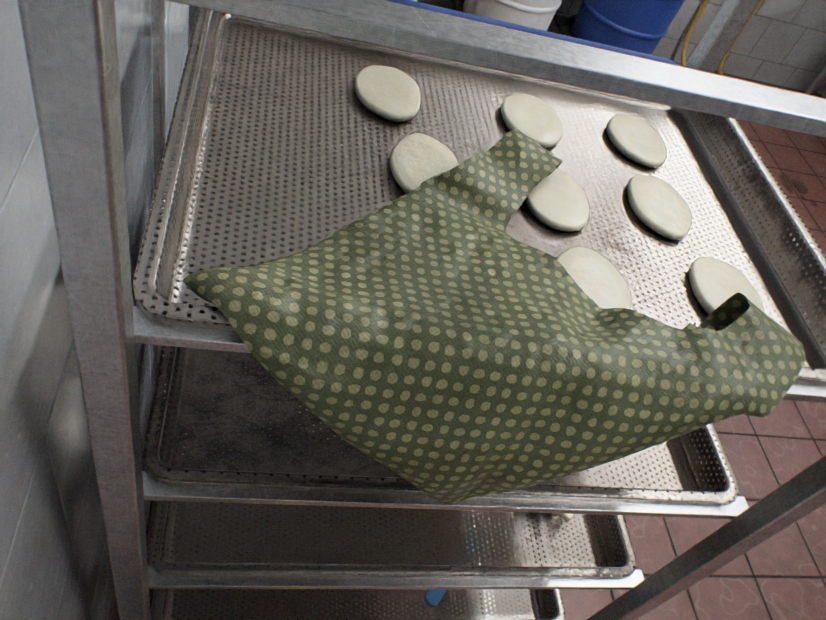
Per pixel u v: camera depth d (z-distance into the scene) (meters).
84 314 0.344
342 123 0.650
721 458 0.736
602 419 0.482
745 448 1.923
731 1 0.790
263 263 0.513
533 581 0.828
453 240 0.563
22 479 0.445
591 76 0.294
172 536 0.784
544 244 0.613
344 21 0.266
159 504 0.762
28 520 0.470
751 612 1.597
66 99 0.253
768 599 1.631
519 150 0.645
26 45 0.237
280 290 0.436
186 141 0.513
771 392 0.506
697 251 0.669
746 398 0.493
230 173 0.564
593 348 0.478
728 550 0.705
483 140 0.695
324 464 0.656
